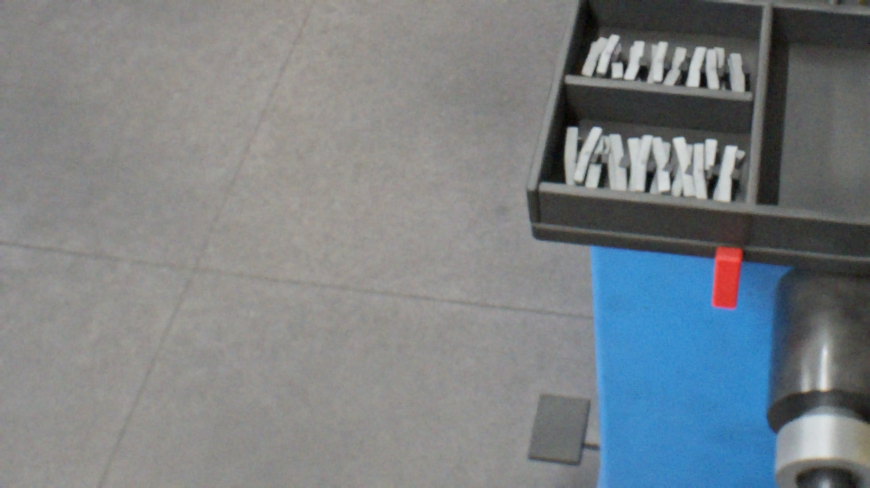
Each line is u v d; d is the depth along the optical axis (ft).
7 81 8.000
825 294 3.911
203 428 6.276
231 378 6.485
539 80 8.027
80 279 6.915
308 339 6.660
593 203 3.782
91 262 6.999
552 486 6.074
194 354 6.584
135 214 7.246
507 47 8.238
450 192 7.380
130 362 6.543
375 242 7.120
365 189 7.393
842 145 4.130
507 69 8.096
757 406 4.701
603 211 3.803
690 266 4.117
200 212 7.262
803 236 3.764
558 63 4.150
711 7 4.394
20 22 8.394
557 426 5.783
